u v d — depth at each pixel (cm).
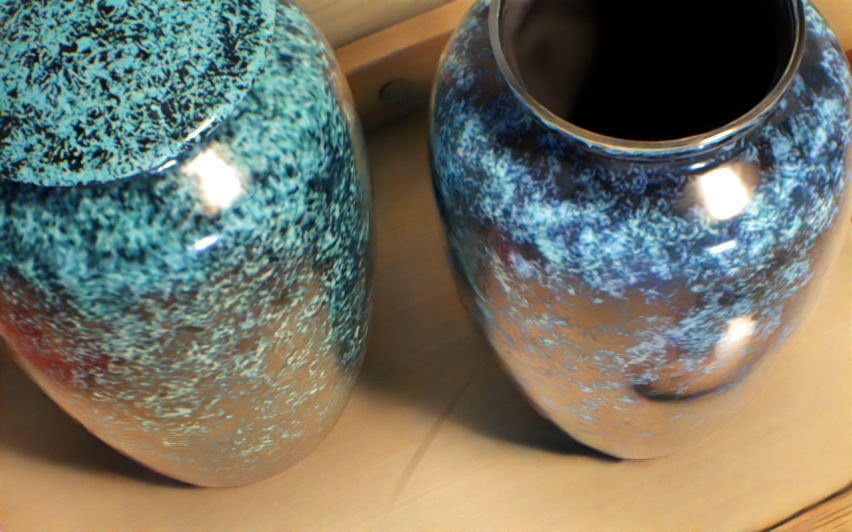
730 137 54.3
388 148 82.7
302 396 67.4
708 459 75.8
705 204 56.1
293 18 59.4
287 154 57.5
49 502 76.9
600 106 71.7
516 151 57.1
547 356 62.8
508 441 76.7
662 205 56.0
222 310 59.1
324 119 58.8
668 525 74.8
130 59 53.5
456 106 58.6
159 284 57.2
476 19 59.7
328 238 60.8
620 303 57.9
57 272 56.8
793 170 56.7
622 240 56.3
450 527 75.3
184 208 56.3
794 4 55.7
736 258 56.8
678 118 72.0
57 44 53.5
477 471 76.2
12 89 53.7
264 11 55.3
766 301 59.4
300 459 75.8
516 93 54.9
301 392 67.0
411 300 79.6
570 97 70.8
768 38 65.4
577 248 56.8
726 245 56.5
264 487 76.5
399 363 78.4
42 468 77.5
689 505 75.1
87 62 53.4
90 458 77.6
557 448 76.4
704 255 56.5
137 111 53.5
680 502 75.1
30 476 77.4
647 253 56.4
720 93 69.8
